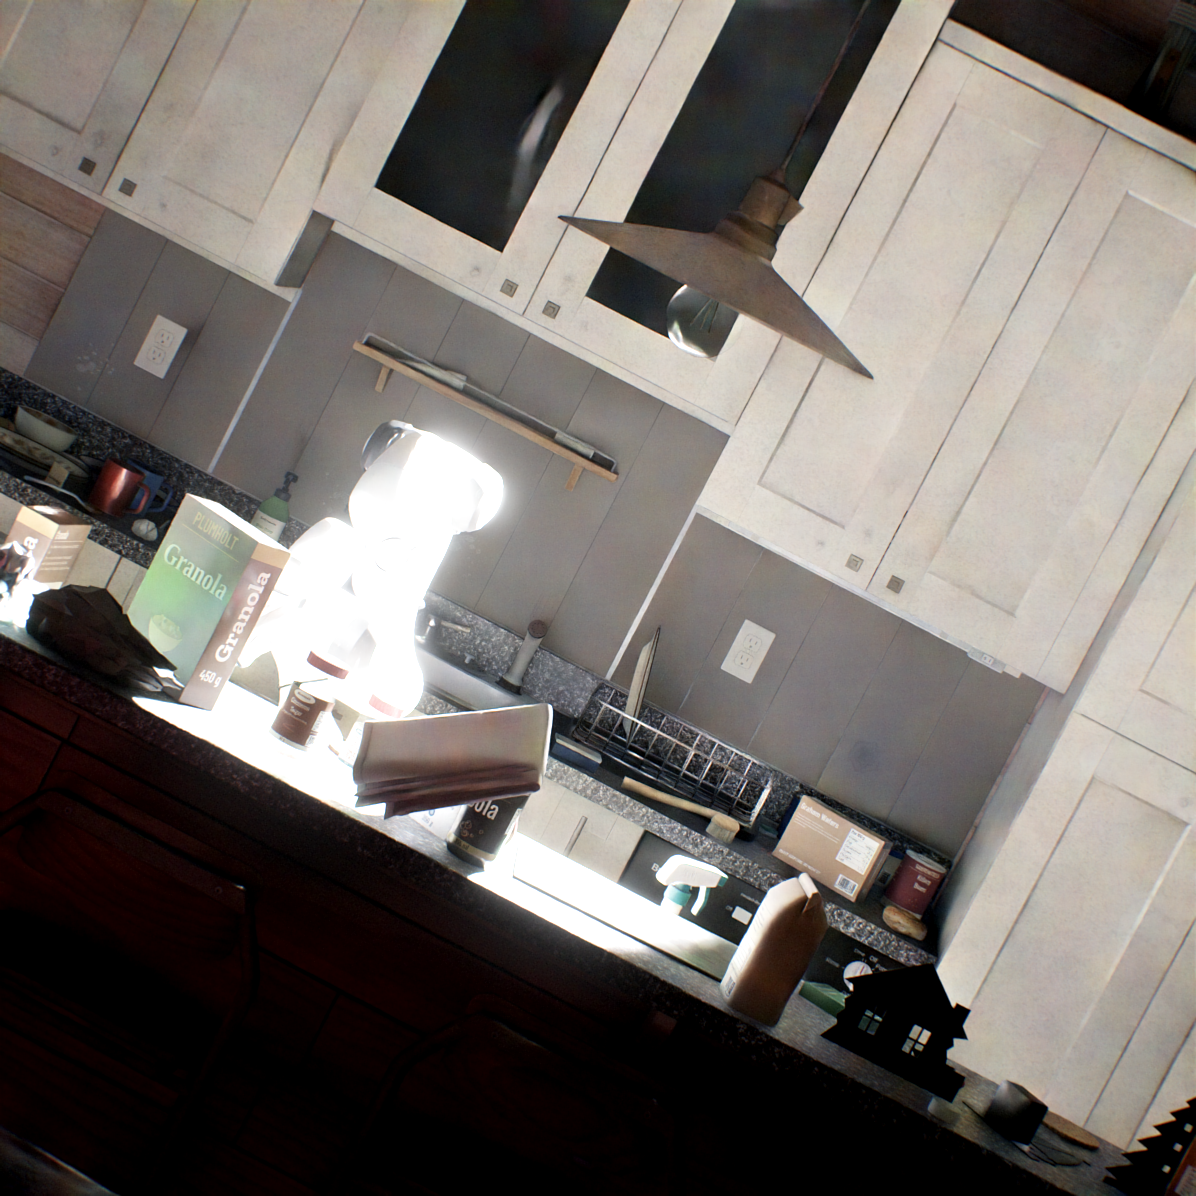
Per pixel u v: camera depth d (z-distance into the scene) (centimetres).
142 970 448.8
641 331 689.2
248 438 734.0
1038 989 668.3
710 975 430.4
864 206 687.3
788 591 727.6
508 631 731.2
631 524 729.1
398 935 446.0
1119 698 662.9
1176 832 664.4
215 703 436.2
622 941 425.4
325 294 730.8
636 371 689.8
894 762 728.2
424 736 424.7
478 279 690.9
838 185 684.4
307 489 733.7
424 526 533.9
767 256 426.9
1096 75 716.8
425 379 722.3
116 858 417.1
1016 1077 669.7
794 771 729.9
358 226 692.0
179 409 734.7
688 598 729.2
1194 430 687.0
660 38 685.2
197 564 435.5
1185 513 659.7
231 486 734.4
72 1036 450.0
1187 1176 423.0
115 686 422.2
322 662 427.6
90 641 422.9
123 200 698.2
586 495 729.4
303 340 731.8
